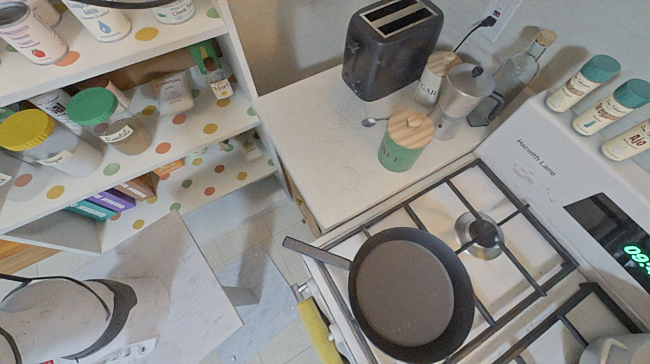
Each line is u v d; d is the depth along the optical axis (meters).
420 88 0.710
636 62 0.466
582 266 0.581
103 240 0.998
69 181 0.722
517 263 0.559
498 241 0.624
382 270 0.542
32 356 0.292
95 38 0.502
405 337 0.491
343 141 0.684
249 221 1.518
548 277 0.594
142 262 0.586
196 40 0.528
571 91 0.465
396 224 0.641
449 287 0.529
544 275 0.596
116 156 0.759
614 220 0.488
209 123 0.815
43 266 1.395
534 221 0.614
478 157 0.712
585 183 0.505
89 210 0.947
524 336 0.523
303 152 0.667
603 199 0.488
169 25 0.527
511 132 0.593
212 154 1.170
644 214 0.445
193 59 0.900
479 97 0.536
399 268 0.545
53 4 0.549
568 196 0.545
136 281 0.526
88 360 0.435
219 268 1.407
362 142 0.684
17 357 0.264
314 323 0.651
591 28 0.497
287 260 1.432
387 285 0.530
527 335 0.520
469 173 0.706
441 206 0.663
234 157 1.165
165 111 0.800
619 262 0.514
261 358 1.237
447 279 0.536
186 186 1.101
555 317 0.526
